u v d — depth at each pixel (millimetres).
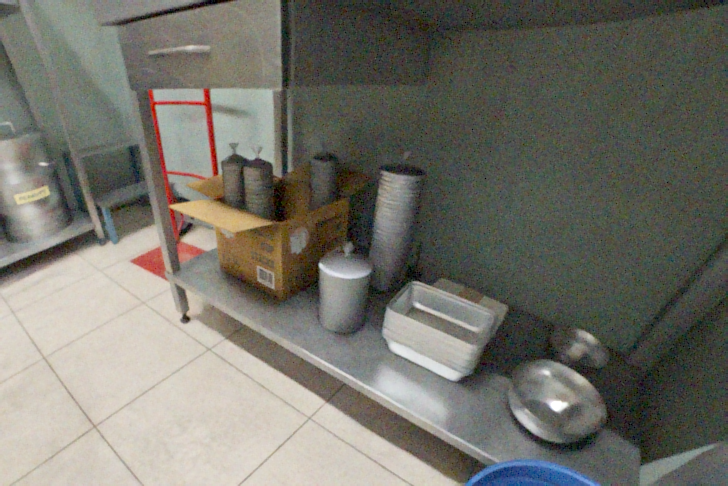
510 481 499
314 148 1170
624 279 760
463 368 676
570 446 605
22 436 842
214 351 1100
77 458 804
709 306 679
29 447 819
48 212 1448
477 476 459
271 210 890
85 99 1642
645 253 708
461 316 763
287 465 811
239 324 1201
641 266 724
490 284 1015
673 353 734
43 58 1145
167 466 801
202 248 1630
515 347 820
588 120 661
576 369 701
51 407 919
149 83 652
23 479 752
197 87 577
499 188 859
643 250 707
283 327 870
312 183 916
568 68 640
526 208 839
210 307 1274
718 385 547
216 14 471
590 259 792
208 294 978
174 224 1617
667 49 557
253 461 818
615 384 724
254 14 435
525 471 481
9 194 1312
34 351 1094
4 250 1409
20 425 868
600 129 656
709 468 371
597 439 614
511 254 927
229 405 942
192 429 882
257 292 985
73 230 1537
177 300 1132
